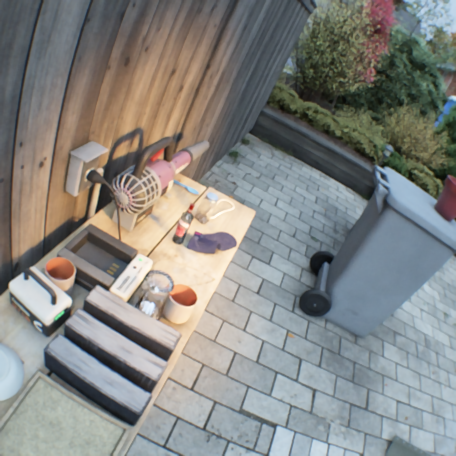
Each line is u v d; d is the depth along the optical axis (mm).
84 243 954
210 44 1340
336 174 4195
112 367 714
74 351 651
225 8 1236
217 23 1264
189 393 1430
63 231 1015
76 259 855
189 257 1147
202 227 1300
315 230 3013
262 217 2823
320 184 3890
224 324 1830
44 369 657
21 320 719
